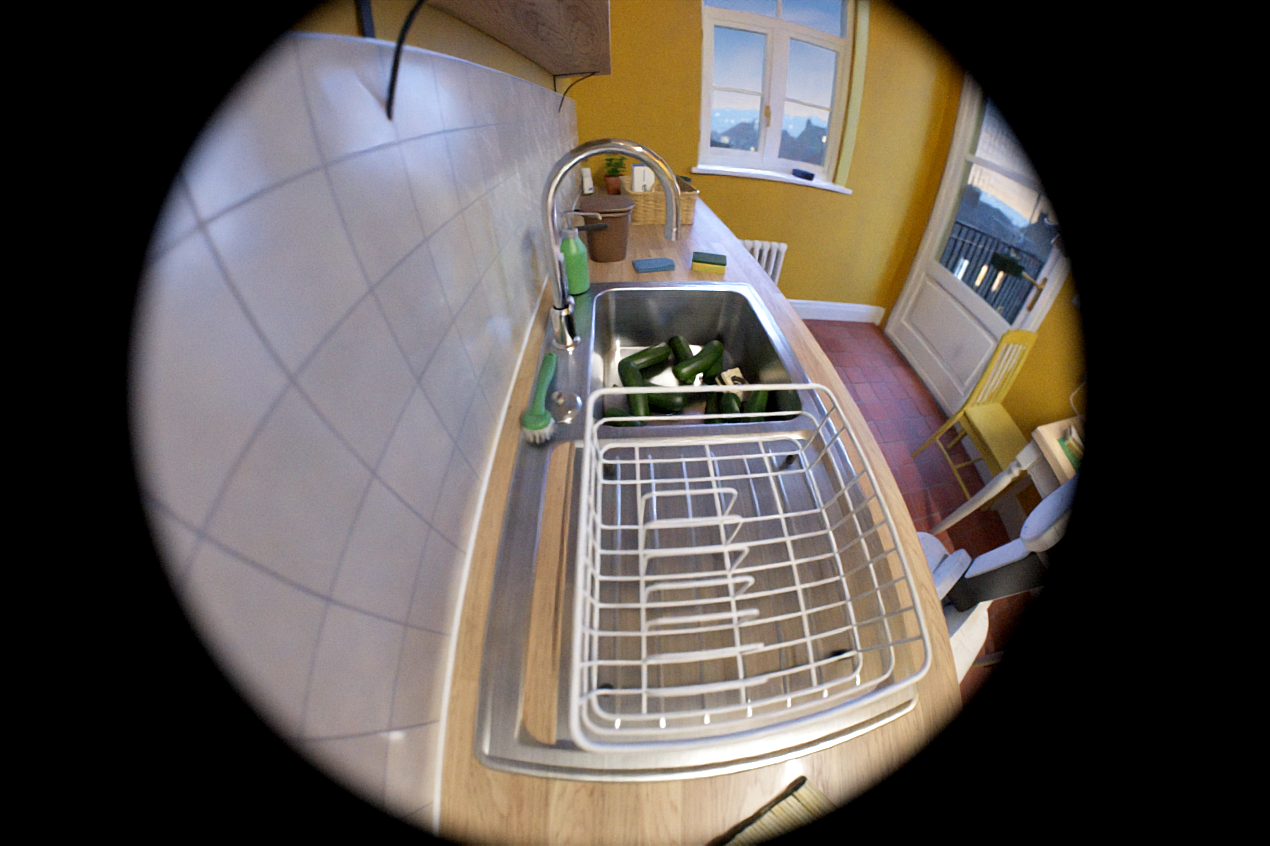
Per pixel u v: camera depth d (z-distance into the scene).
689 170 1.600
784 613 0.288
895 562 0.296
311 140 0.121
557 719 0.227
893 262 1.844
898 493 0.363
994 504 0.988
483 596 0.319
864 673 0.216
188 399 0.073
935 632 0.216
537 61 0.588
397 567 0.220
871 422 1.536
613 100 1.337
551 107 0.808
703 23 1.066
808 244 1.854
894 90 1.013
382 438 0.225
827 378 0.538
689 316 0.821
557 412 0.500
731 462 0.438
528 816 0.143
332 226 0.160
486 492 0.417
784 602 0.297
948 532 1.006
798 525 0.362
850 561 0.315
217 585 0.070
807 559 0.307
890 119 1.153
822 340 2.068
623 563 0.351
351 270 0.185
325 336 0.166
